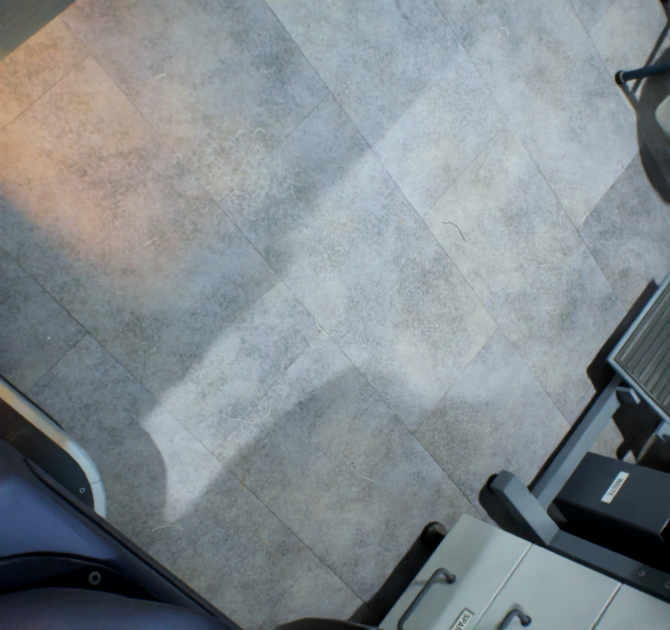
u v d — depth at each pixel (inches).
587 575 49.55
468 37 62.74
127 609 9.37
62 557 11.43
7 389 38.38
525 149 66.59
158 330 52.01
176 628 9.28
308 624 7.27
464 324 64.77
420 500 63.91
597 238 71.68
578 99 69.19
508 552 54.86
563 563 51.34
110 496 51.27
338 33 56.94
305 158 56.39
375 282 60.15
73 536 11.68
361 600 61.79
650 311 71.60
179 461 53.43
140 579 12.27
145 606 9.49
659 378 70.85
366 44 58.16
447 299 63.70
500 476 66.07
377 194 59.63
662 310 72.01
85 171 48.92
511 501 65.16
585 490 68.35
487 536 57.16
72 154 48.46
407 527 63.47
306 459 58.34
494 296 66.14
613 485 66.84
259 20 53.85
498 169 65.30
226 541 55.63
